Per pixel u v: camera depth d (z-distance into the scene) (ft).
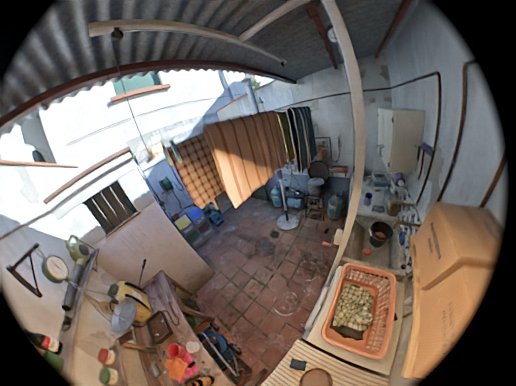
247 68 2.645
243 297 4.604
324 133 5.559
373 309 1.196
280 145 1.609
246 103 7.570
